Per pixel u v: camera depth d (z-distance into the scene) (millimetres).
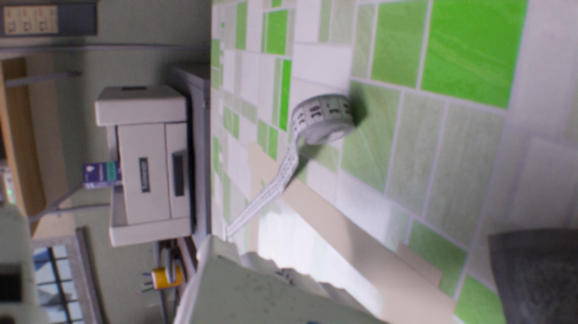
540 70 99
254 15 320
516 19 104
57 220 1198
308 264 262
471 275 130
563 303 85
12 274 69
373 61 174
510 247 109
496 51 112
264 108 317
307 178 252
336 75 206
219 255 120
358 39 183
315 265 252
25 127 976
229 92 416
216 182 520
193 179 859
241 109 379
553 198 99
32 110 1052
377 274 186
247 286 91
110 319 1418
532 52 101
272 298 92
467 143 128
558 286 88
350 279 211
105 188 1244
